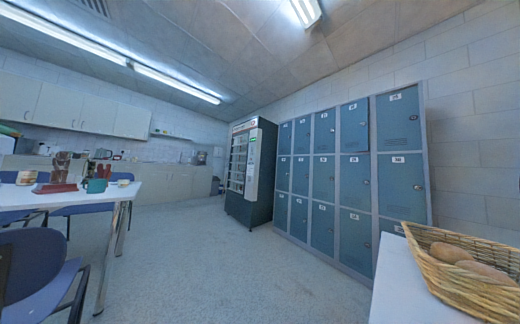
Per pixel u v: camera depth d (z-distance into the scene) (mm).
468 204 985
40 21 1412
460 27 1116
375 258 1022
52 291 459
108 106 2372
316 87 2104
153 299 840
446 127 1105
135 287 909
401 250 378
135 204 2460
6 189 762
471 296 202
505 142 910
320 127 1509
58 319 704
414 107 968
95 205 1281
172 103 3323
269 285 1001
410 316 199
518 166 868
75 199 680
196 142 3733
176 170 2895
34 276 339
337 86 1849
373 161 1107
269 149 2075
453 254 309
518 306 176
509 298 182
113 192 866
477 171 975
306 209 1511
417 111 954
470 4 1071
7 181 1087
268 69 1938
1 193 688
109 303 799
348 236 1173
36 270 339
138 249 1291
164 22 1385
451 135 1081
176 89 2661
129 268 1062
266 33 1421
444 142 1103
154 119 3074
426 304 220
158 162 2786
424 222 867
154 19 1363
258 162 1893
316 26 1313
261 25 1345
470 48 1065
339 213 1258
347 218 1196
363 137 1142
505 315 184
